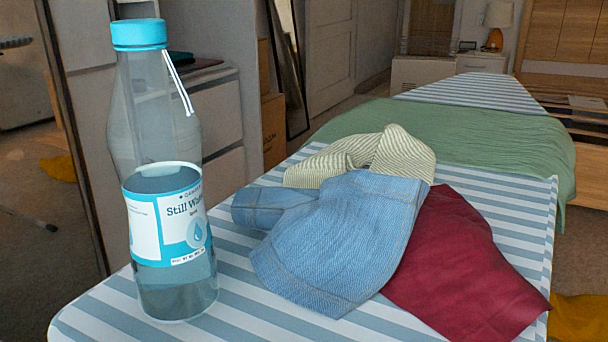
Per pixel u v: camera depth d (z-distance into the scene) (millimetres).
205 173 1897
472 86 990
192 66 1796
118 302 357
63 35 1204
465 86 992
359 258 380
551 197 507
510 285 338
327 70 3809
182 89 288
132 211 305
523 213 474
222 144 1961
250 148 2096
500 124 734
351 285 365
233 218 437
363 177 422
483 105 851
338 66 3988
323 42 3646
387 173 561
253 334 322
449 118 770
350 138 654
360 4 4350
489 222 458
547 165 572
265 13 3031
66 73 1229
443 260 368
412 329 324
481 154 619
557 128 703
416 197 393
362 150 632
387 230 389
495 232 441
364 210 398
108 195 1435
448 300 340
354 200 403
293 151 3039
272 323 332
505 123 738
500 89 961
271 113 2420
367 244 385
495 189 527
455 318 326
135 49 264
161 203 295
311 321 333
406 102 866
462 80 1046
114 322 336
